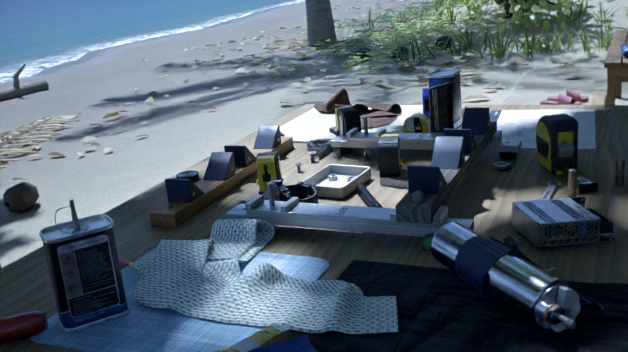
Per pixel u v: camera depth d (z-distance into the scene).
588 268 0.809
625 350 0.641
